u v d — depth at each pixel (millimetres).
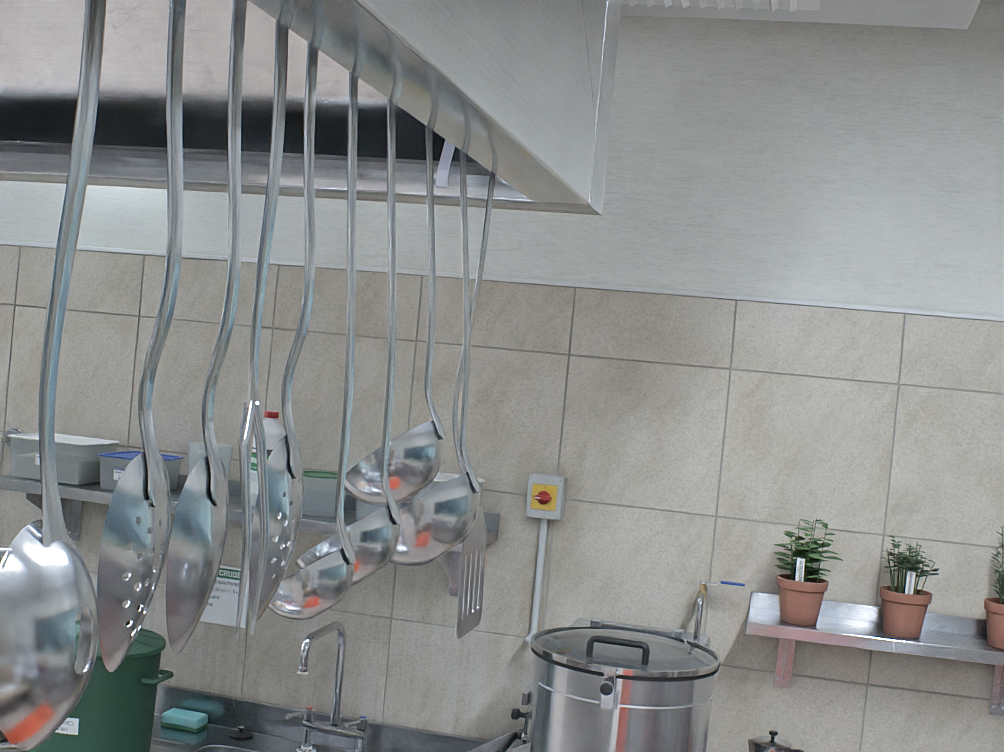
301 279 3432
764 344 3136
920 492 3041
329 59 1306
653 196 3215
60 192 3624
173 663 3510
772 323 3132
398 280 3366
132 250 3555
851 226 3096
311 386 3421
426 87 807
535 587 3242
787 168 3135
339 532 801
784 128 3138
